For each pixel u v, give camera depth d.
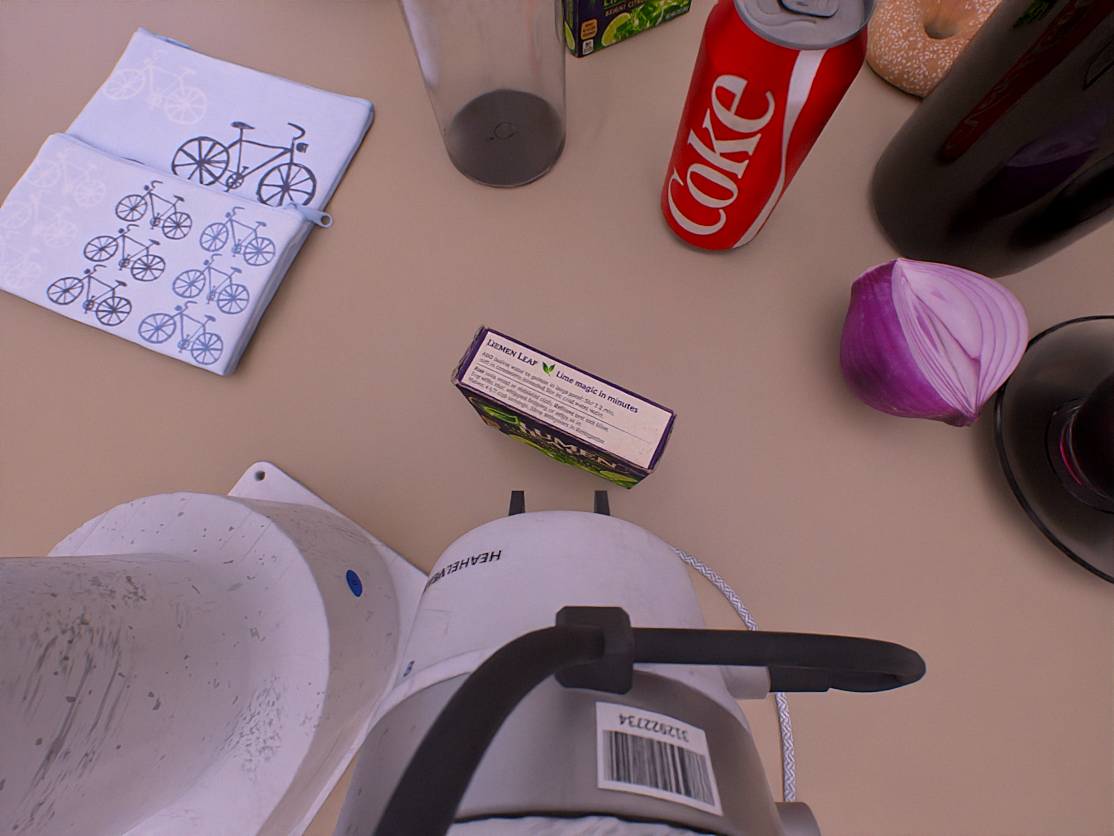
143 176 0.285
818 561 0.238
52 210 0.282
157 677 0.122
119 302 0.264
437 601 0.113
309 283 0.282
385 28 0.328
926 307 0.223
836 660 0.075
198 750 0.136
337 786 0.220
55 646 0.102
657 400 0.260
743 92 0.181
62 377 0.272
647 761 0.065
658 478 0.250
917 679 0.098
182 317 0.263
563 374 0.189
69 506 0.254
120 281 0.268
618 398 0.185
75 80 0.325
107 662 0.111
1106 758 0.214
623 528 0.126
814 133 0.199
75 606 0.113
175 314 0.263
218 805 0.153
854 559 0.238
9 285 0.266
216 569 0.165
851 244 0.279
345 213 0.293
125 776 0.112
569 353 0.268
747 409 0.257
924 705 0.221
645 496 0.248
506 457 0.254
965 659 0.225
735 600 0.230
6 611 0.099
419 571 0.237
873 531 0.240
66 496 0.256
